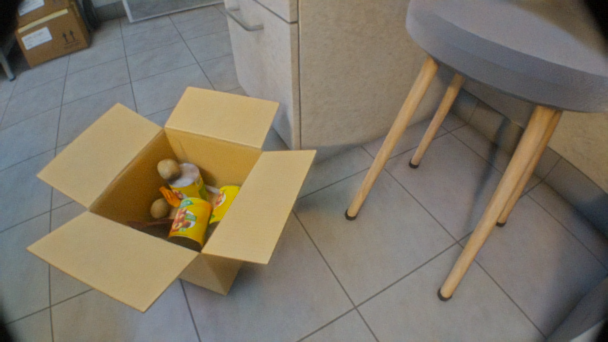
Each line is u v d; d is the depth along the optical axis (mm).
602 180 635
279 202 474
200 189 695
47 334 519
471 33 291
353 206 677
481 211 727
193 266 510
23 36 1218
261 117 635
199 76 1187
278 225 438
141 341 527
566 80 252
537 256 637
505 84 280
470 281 605
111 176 550
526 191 769
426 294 590
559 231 679
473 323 546
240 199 510
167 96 1091
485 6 351
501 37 285
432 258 644
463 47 295
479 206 738
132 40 1482
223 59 1285
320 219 716
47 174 497
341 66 647
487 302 572
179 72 1215
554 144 729
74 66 1313
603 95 247
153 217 688
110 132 594
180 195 674
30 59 1313
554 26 319
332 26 565
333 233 690
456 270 522
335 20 559
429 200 753
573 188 716
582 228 682
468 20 314
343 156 864
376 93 768
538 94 268
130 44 1446
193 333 541
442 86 901
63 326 534
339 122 773
